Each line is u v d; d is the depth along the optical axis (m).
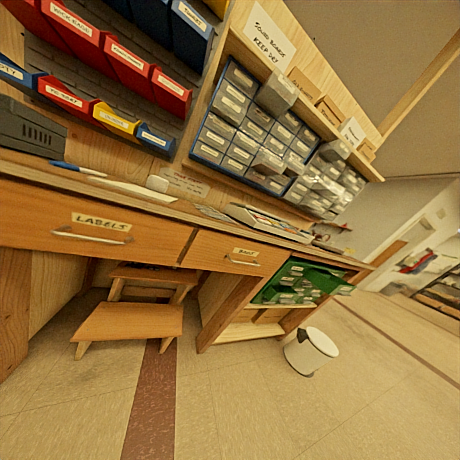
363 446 0.553
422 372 1.096
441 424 0.745
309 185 0.738
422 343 1.568
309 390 0.686
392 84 1.100
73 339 0.434
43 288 0.428
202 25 0.361
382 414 0.693
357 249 2.382
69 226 0.231
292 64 0.553
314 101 0.499
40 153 0.315
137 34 0.418
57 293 0.516
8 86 0.406
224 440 0.452
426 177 1.991
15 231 0.216
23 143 0.277
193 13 0.347
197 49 0.409
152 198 0.264
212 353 0.700
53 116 0.457
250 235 0.341
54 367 0.480
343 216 2.773
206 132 0.507
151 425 0.432
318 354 0.702
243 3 0.444
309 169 0.711
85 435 0.381
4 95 0.412
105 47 0.339
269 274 0.462
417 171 1.936
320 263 0.698
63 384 0.451
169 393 0.513
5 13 0.352
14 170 0.177
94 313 0.528
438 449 0.629
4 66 0.315
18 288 0.328
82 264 0.611
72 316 0.649
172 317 0.623
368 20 0.841
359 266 0.653
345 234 2.623
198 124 0.570
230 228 0.314
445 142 1.406
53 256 0.411
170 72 0.475
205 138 0.559
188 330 0.775
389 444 0.587
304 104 0.476
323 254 0.475
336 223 2.705
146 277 0.570
